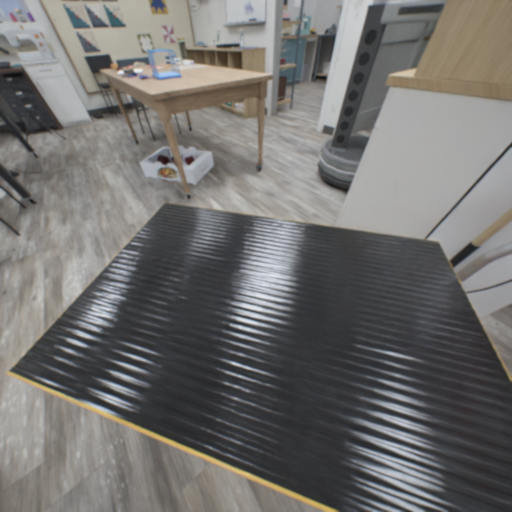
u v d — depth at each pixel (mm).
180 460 662
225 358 300
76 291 1124
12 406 777
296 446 234
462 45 517
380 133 757
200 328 331
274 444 235
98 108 3715
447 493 206
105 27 3193
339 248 440
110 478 640
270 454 230
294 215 1513
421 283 373
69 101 3118
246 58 2739
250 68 2845
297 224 499
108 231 1466
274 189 1772
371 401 259
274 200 1657
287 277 393
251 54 2746
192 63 2085
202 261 429
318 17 4987
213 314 347
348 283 380
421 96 624
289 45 4426
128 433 712
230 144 2527
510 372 793
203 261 429
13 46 2815
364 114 2496
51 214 1638
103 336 328
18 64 2782
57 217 1607
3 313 1048
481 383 267
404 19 1007
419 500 204
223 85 1284
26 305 1076
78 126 3307
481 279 700
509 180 551
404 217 823
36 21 2816
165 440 242
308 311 345
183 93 1182
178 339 320
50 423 738
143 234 496
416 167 715
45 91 2923
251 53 2739
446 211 702
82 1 2934
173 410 260
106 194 1819
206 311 351
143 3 3281
